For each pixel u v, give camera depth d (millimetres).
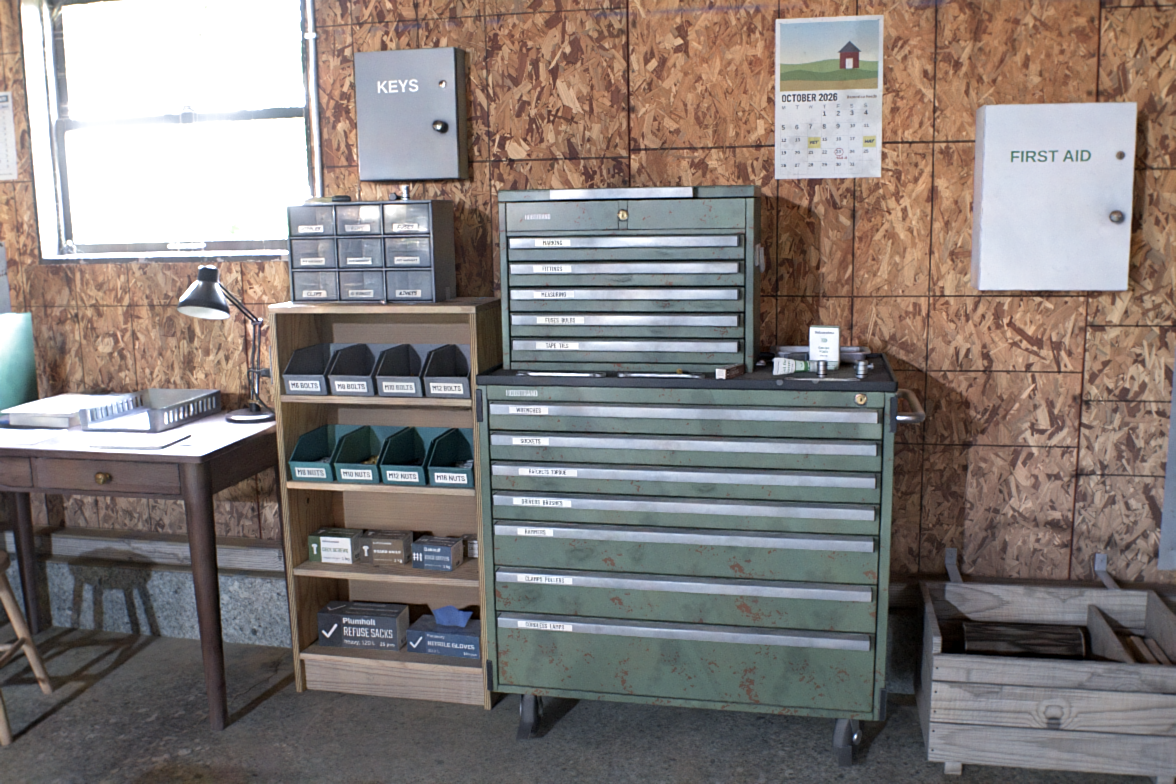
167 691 2970
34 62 3289
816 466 2356
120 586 3371
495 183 3004
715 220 2455
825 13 2740
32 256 3370
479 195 3020
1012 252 2601
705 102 2844
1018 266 2604
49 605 3448
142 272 3293
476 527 3048
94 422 2940
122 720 2795
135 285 3306
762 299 2902
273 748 2645
